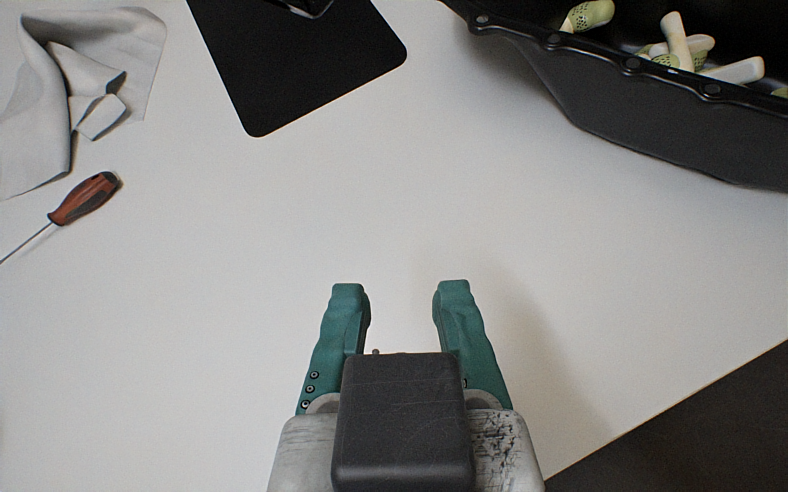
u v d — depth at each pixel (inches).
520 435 4.56
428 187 15.80
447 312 7.23
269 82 18.79
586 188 14.83
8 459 14.36
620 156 15.09
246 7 20.90
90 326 15.78
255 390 13.96
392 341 13.87
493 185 15.42
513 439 4.50
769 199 13.73
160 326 15.34
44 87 18.98
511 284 13.98
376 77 18.10
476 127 16.46
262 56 19.46
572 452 11.95
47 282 16.81
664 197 14.29
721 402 37.82
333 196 16.28
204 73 19.86
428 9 19.20
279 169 17.14
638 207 14.29
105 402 14.59
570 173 15.14
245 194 16.94
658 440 37.47
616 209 14.38
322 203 16.24
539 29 11.98
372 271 14.89
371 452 3.56
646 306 13.09
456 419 3.81
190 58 20.39
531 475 4.19
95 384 14.89
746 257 13.18
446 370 4.29
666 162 14.74
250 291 15.32
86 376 15.05
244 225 16.40
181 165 18.00
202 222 16.75
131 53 21.11
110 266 16.64
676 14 13.38
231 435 13.54
